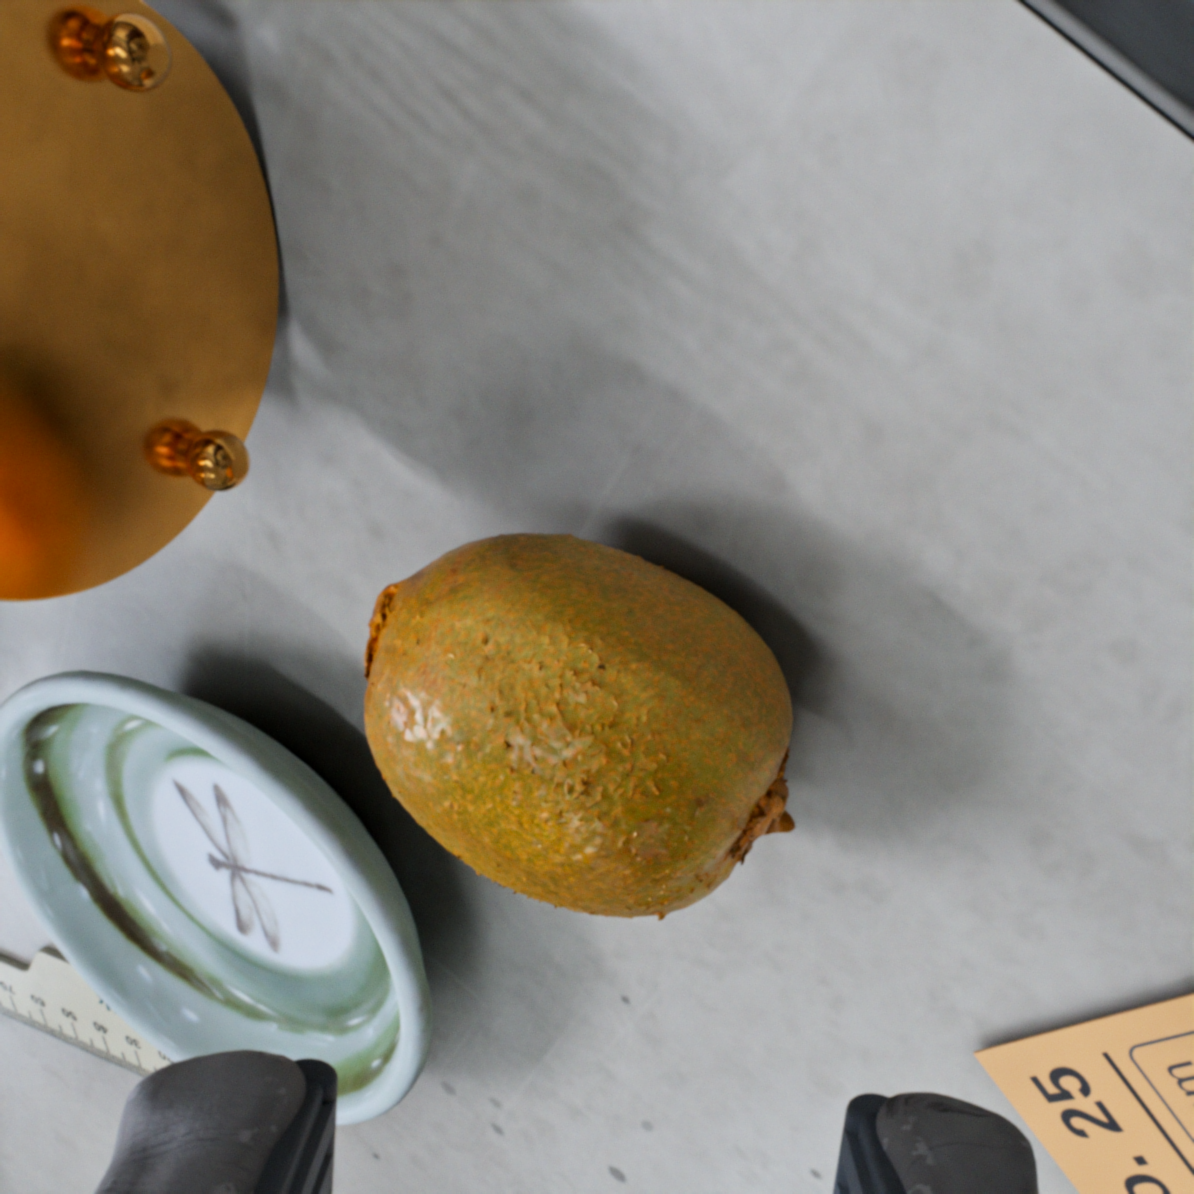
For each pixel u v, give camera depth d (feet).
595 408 0.662
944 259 0.553
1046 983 0.713
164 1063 1.169
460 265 0.656
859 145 0.546
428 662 0.603
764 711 0.615
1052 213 0.527
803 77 0.543
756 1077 0.852
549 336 0.654
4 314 0.584
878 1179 0.350
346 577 0.796
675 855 0.616
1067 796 0.651
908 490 0.610
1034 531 0.593
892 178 0.547
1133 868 0.655
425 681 0.602
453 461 0.717
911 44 0.520
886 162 0.545
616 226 0.610
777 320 0.598
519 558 0.616
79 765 0.933
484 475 0.713
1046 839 0.669
